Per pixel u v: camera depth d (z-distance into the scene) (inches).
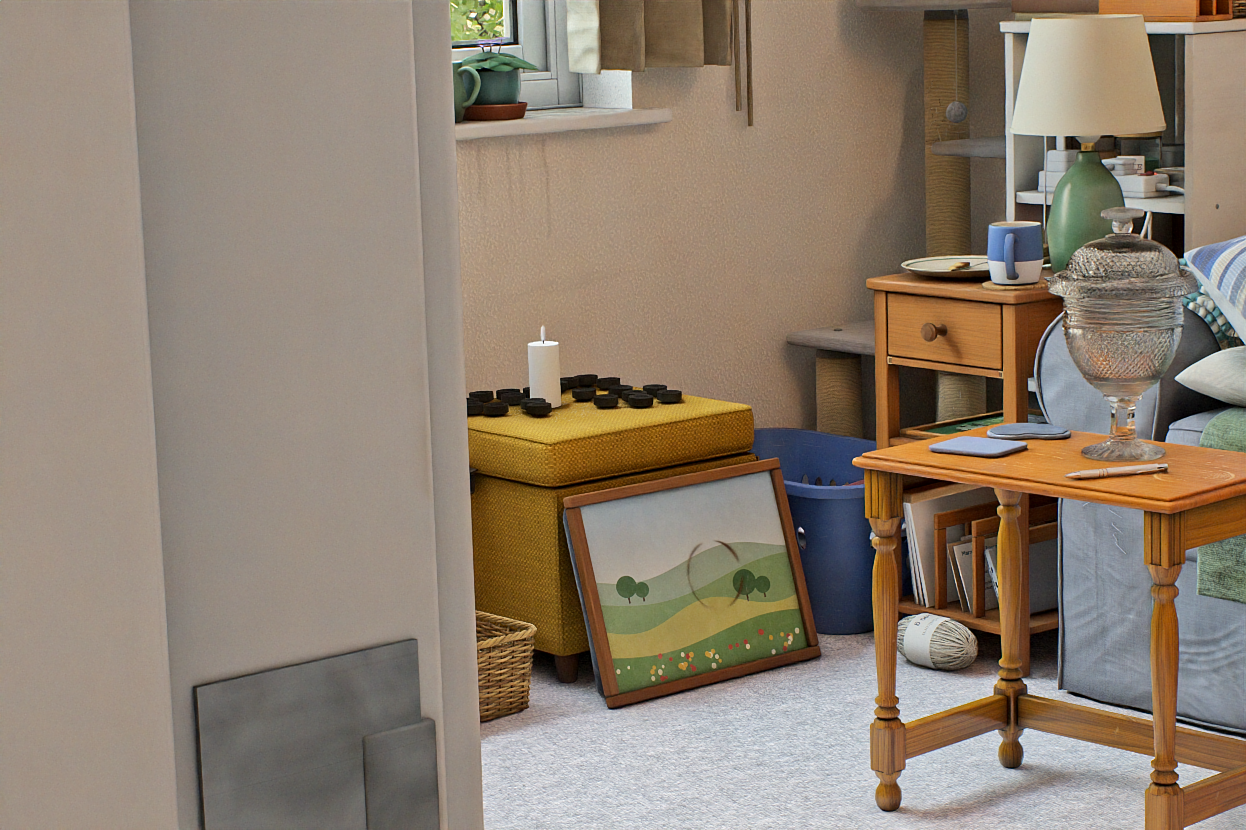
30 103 11.00
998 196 211.18
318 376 12.56
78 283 11.22
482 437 173.02
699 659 171.04
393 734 12.99
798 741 158.68
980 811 145.04
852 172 207.20
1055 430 145.69
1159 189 179.65
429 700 13.16
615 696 166.28
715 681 171.03
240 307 12.26
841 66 205.30
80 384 11.27
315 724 12.72
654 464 173.45
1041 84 170.23
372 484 12.81
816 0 203.01
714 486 174.10
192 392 12.15
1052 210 173.66
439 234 13.14
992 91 210.25
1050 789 148.36
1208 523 132.08
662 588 170.26
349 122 12.51
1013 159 186.35
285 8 12.24
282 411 12.46
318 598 12.69
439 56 13.02
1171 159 191.23
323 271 12.51
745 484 175.65
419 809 13.13
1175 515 129.84
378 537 12.87
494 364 188.14
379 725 12.95
